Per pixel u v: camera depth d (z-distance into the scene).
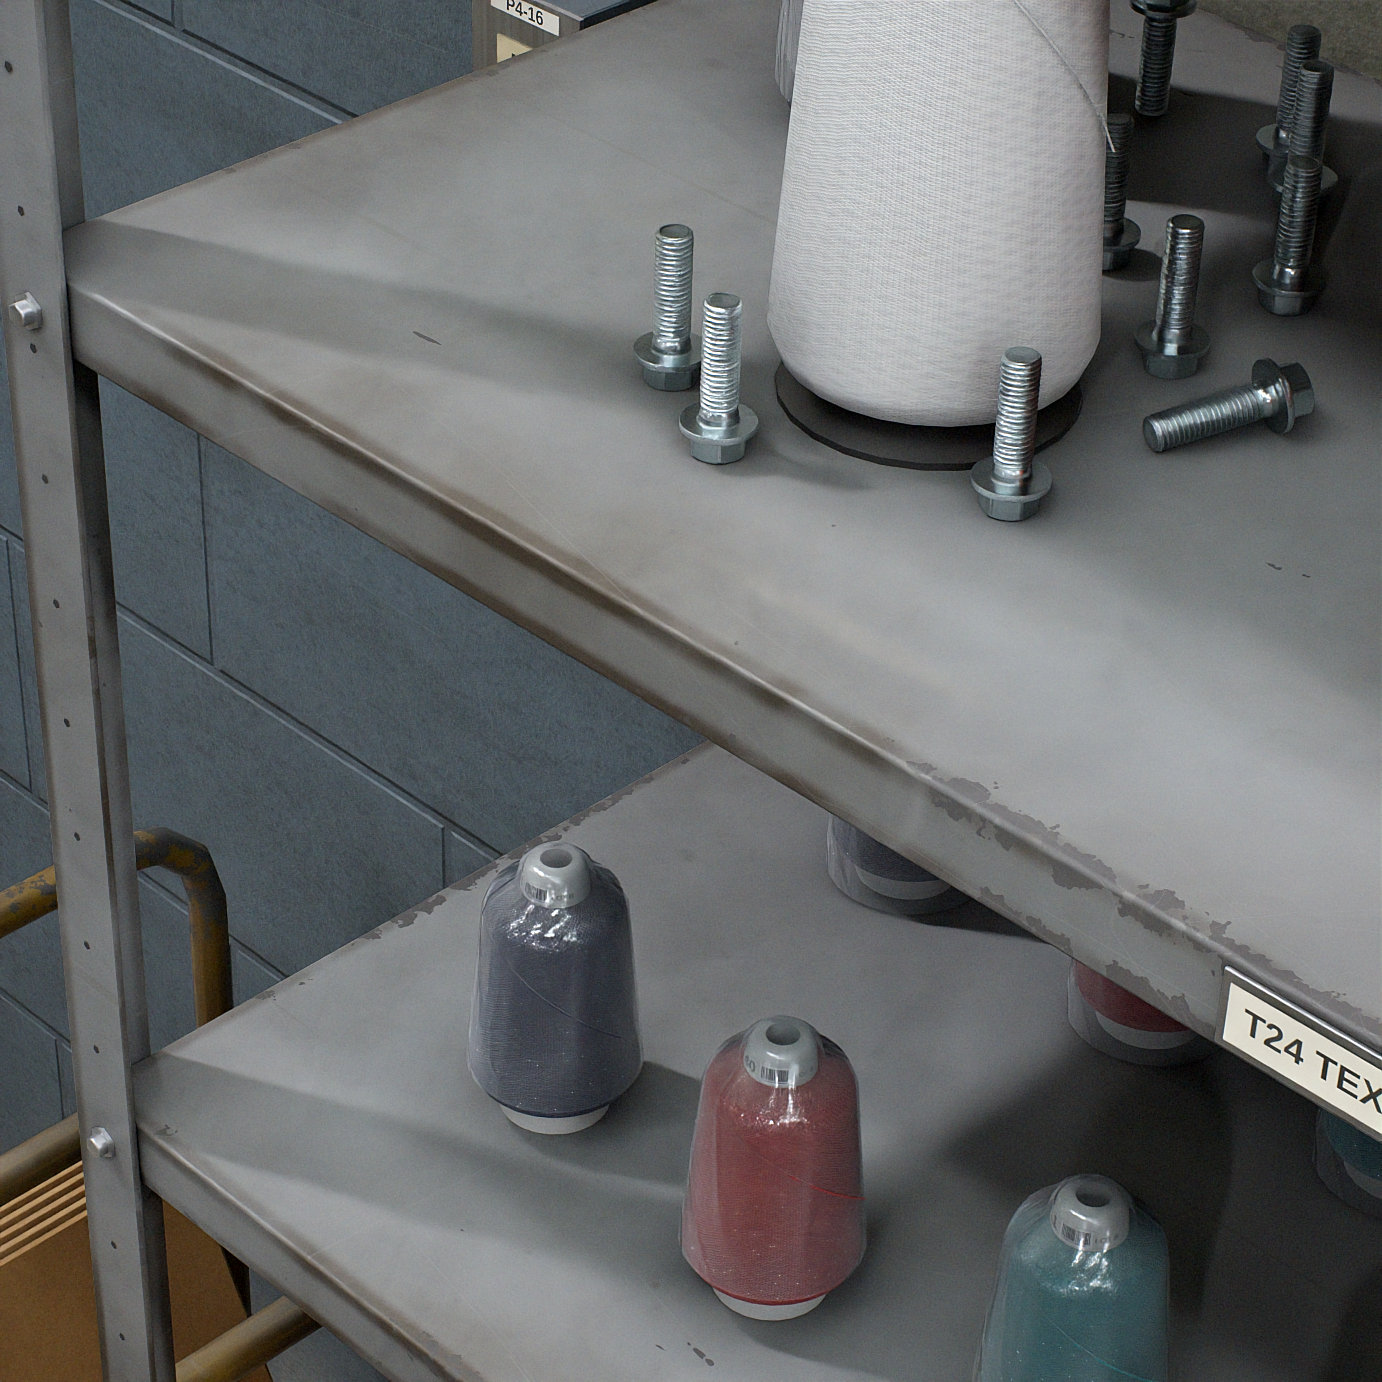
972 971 1.437
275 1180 1.326
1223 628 0.996
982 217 1.014
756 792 1.533
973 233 1.016
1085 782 0.934
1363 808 0.928
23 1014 2.478
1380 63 1.322
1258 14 1.354
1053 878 0.913
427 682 1.947
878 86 1.000
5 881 2.416
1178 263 1.090
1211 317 1.143
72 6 1.935
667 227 1.075
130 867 1.331
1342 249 1.184
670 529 1.030
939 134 1.001
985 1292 1.287
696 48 1.300
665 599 1.000
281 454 1.094
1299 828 0.920
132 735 2.209
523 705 1.890
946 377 1.039
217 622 2.082
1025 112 1.001
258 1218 1.310
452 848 1.996
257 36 1.823
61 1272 2.031
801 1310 1.275
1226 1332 1.274
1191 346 1.105
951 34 0.985
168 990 2.308
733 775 1.542
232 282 1.145
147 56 1.902
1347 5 1.323
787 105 1.263
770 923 1.459
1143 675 0.975
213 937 2.016
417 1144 1.344
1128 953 0.904
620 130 1.243
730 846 1.501
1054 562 1.021
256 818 2.139
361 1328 1.283
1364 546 1.033
